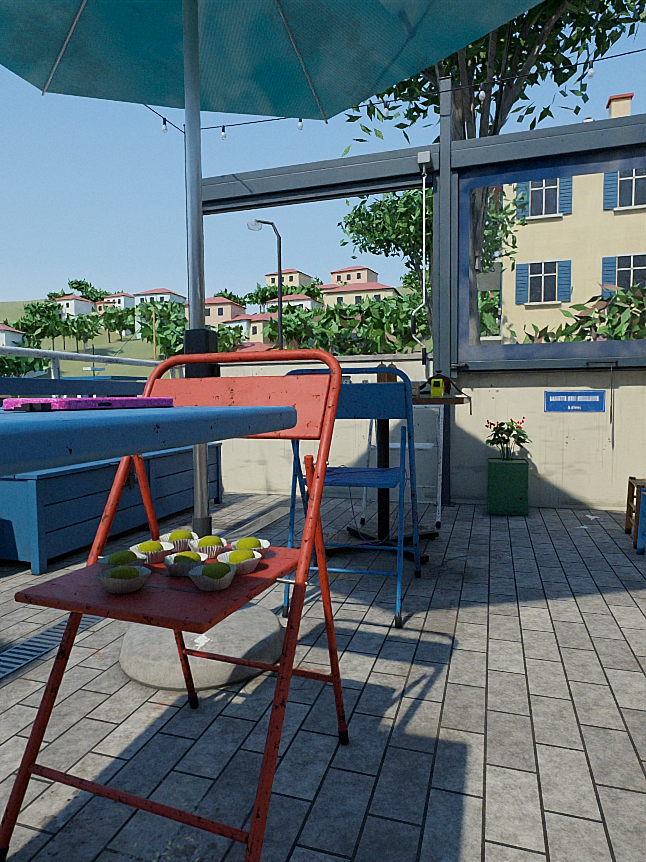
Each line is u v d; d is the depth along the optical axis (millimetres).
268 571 928
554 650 1595
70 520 2508
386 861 878
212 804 1005
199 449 1571
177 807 998
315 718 1270
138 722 1261
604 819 960
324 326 5103
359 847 905
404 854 891
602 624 1771
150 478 3073
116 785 1057
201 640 1497
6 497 2370
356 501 3891
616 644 1629
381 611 1897
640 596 2013
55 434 276
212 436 432
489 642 1651
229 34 2243
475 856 885
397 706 1316
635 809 982
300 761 1121
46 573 2350
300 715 1283
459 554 2568
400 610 1766
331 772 1087
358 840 920
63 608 797
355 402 1874
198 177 1533
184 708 1316
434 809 987
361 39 2220
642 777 1064
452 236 3612
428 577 2247
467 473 3760
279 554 1031
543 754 1135
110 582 817
